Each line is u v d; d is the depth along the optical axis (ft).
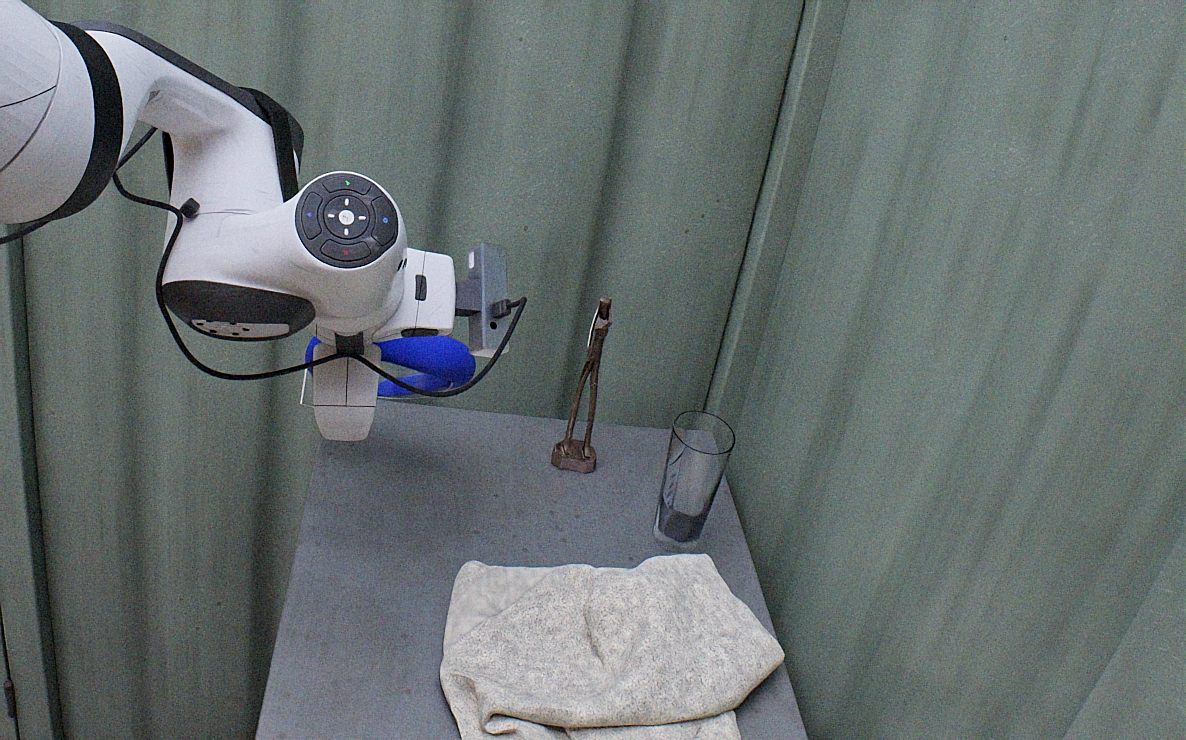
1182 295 1.556
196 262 2.066
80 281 3.723
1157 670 1.395
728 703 2.358
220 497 4.017
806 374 3.129
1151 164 1.658
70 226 3.652
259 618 4.312
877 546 2.517
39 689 4.332
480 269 2.539
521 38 3.369
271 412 3.957
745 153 3.467
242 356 3.794
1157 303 1.587
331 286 2.038
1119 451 1.651
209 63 3.436
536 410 3.821
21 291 3.752
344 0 3.379
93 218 3.638
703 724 2.346
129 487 4.088
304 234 2.005
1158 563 1.531
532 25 3.354
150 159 3.635
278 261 2.031
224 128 2.223
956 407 2.302
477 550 2.933
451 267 2.521
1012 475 1.923
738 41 3.346
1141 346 1.609
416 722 2.334
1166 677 1.372
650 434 3.556
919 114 2.723
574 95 3.423
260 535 4.134
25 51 1.460
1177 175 1.586
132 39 1.883
